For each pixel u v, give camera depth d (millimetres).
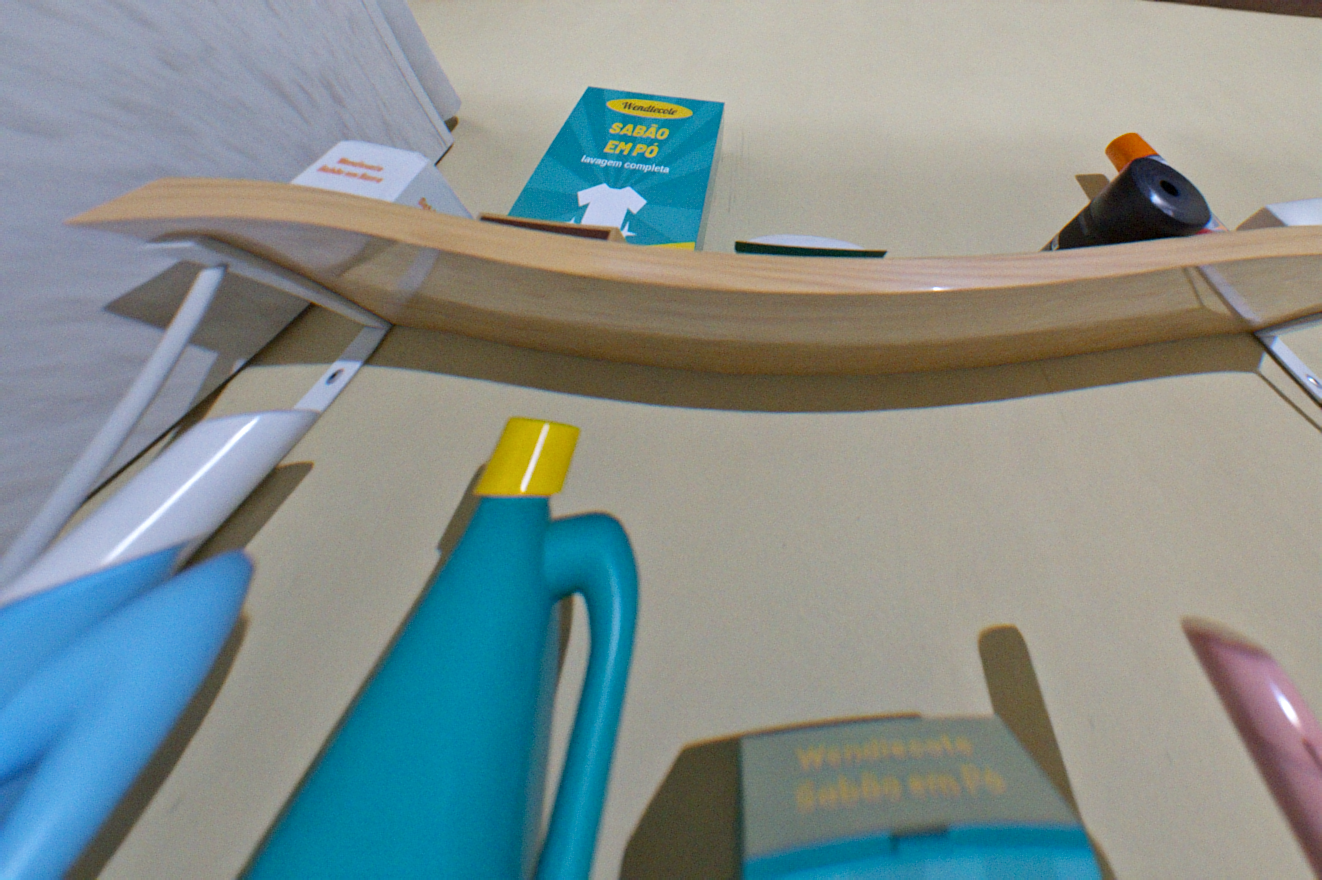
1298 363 324
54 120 185
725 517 224
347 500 214
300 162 276
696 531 217
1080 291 214
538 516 149
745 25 847
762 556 211
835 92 685
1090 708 190
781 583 203
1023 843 125
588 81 634
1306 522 251
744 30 830
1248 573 230
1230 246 220
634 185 365
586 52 701
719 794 166
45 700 132
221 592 141
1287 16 1300
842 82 711
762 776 134
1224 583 225
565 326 242
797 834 121
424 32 680
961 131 626
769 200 483
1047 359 332
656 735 172
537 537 143
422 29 687
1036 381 315
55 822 122
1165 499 248
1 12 174
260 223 174
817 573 207
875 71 751
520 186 446
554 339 267
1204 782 186
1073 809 176
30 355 193
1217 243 222
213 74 225
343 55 315
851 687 183
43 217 187
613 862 160
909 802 128
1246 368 322
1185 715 195
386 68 366
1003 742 149
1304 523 251
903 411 293
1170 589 219
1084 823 175
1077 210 498
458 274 198
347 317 286
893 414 291
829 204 487
